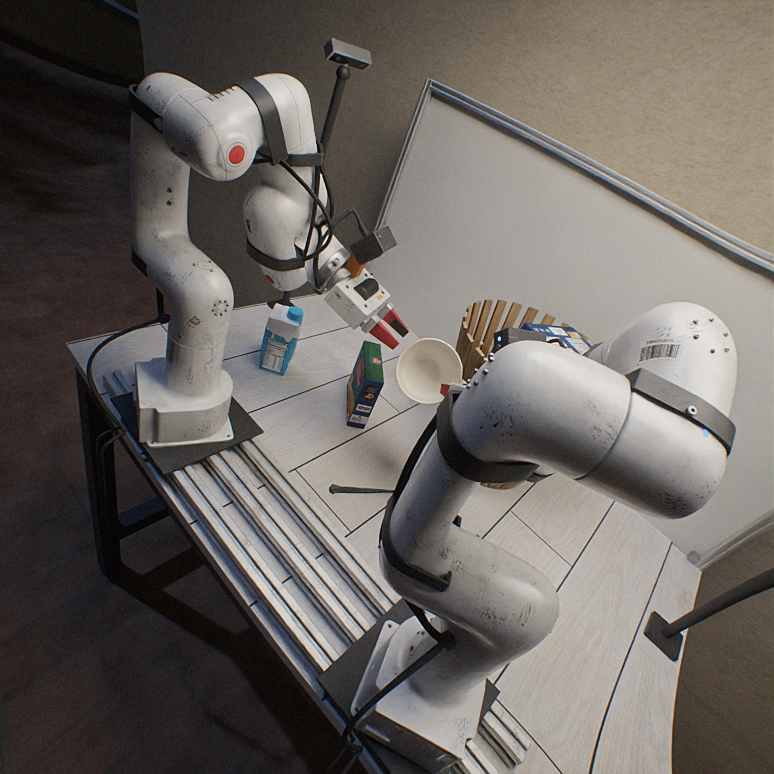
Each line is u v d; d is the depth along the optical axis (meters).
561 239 0.988
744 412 0.855
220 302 0.603
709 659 1.203
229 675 1.257
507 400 0.291
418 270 1.249
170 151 0.516
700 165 0.922
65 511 1.427
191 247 0.626
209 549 0.652
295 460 0.823
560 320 1.040
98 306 2.185
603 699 0.680
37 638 1.179
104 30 4.853
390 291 1.333
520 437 0.294
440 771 0.511
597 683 0.696
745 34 0.860
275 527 0.685
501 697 0.633
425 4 1.195
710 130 0.900
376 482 0.849
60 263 2.324
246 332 1.049
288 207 0.597
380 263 1.327
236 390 0.902
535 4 1.034
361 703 0.525
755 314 0.802
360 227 0.674
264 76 0.498
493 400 0.296
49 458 1.537
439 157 1.114
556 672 0.688
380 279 1.344
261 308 1.140
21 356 1.808
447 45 1.189
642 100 0.954
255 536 0.691
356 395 0.904
